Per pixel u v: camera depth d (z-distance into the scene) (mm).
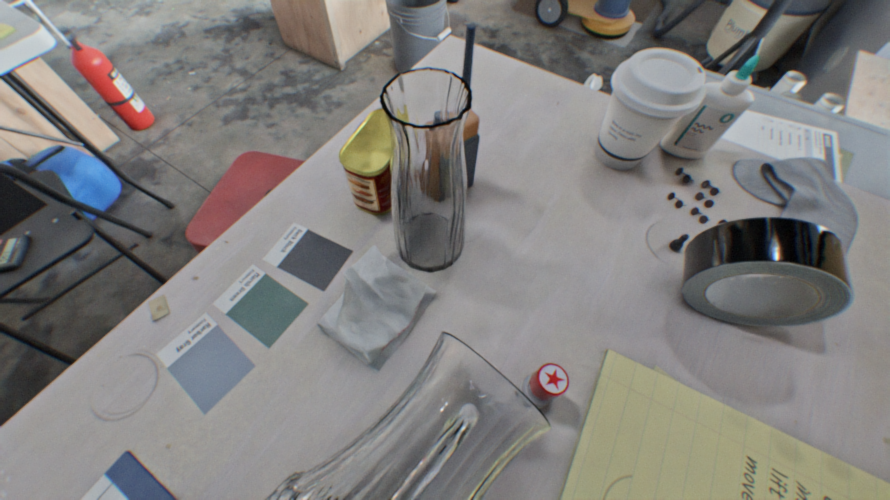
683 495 306
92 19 2393
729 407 338
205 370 370
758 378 358
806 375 358
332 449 334
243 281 419
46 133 1582
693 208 451
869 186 722
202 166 1737
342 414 348
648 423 333
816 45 1962
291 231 451
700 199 459
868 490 305
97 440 340
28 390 1244
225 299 408
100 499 314
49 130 1585
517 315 394
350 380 363
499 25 2279
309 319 395
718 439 326
